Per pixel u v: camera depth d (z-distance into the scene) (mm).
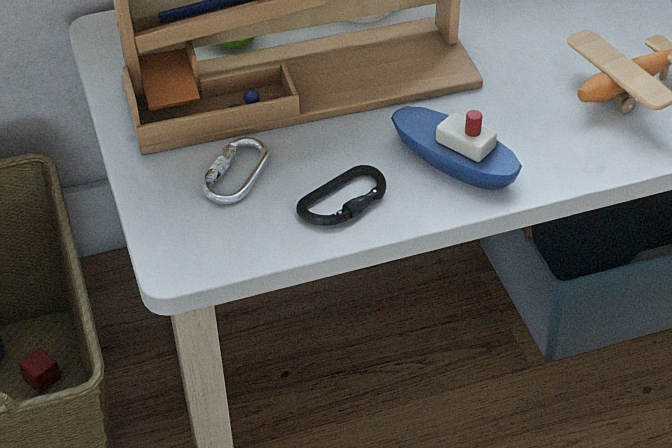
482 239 1857
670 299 1686
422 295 1813
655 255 1763
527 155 1364
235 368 1722
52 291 1761
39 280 1742
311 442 1631
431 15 1555
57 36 1607
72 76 1659
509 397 1678
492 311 1789
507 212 1301
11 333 1764
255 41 1523
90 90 1459
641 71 1383
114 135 1400
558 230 1897
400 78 1443
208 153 1376
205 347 1341
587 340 1702
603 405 1666
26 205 1648
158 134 1358
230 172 1353
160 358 1737
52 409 1338
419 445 1625
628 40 1511
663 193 1894
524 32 1527
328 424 1651
